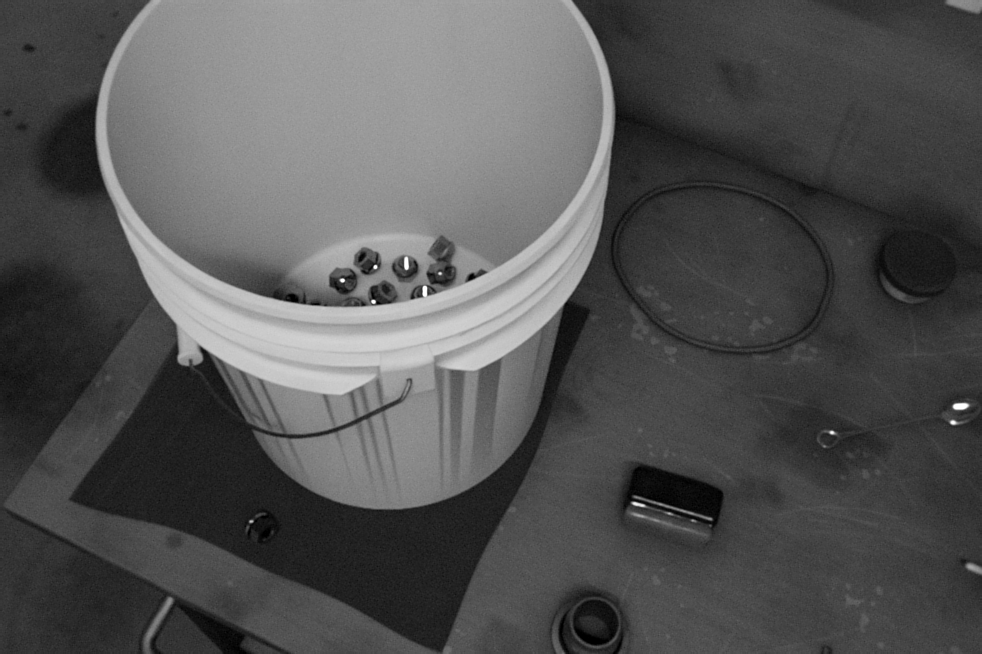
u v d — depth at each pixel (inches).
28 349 76.99
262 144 32.76
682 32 37.49
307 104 32.63
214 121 30.36
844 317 38.35
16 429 74.03
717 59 37.80
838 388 37.00
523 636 32.84
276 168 34.01
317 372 25.03
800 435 36.15
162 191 28.48
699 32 37.15
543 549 34.15
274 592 33.38
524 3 27.76
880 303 38.65
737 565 33.99
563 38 27.10
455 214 37.56
